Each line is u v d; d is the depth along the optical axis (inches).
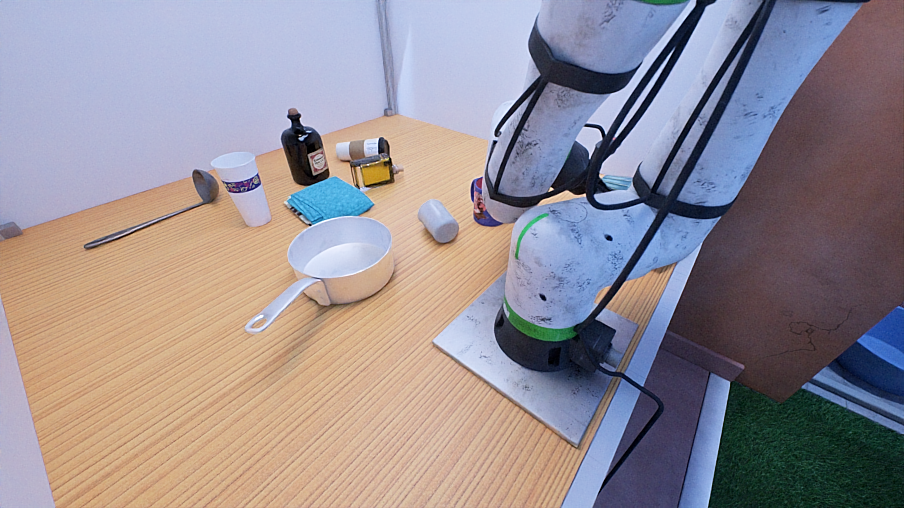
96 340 23.53
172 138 39.88
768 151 39.40
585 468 17.70
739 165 15.78
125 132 36.60
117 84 34.73
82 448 18.16
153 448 18.19
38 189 33.43
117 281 28.07
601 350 19.50
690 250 19.56
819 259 41.28
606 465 17.81
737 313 50.28
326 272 28.81
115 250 31.22
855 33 31.61
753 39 10.91
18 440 17.02
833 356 45.30
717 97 14.76
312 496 16.56
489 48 45.68
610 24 11.11
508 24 42.60
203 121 41.54
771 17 12.51
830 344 44.85
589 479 17.31
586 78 12.92
